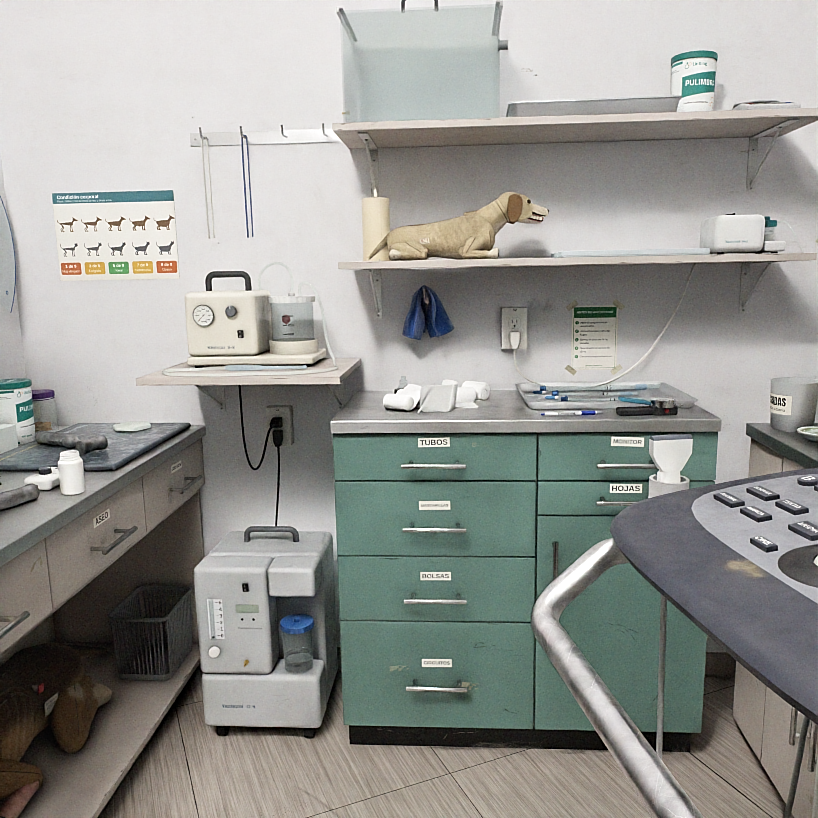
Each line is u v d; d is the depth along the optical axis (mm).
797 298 2075
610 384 2120
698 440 1717
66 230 2168
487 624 1831
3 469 1741
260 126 2082
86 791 1684
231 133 2087
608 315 2115
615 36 1983
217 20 2039
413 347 2168
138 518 1800
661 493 940
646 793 554
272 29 2034
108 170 2131
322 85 2052
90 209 2152
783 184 2024
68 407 2267
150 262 2169
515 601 1816
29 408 2020
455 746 1973
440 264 1860
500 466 1757
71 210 2156
